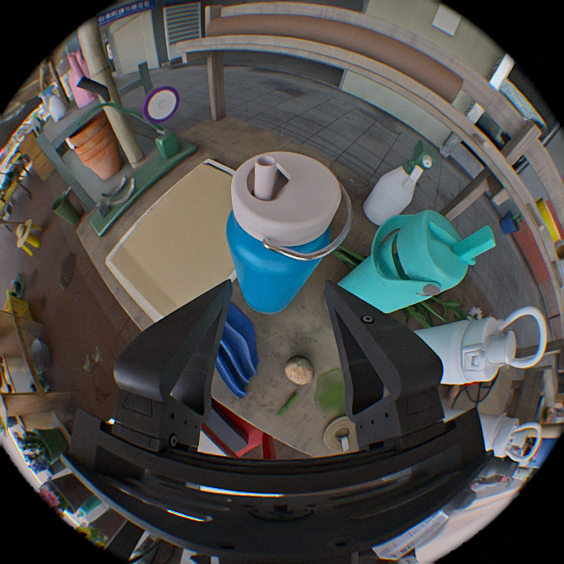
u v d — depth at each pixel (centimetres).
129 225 36.7
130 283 31.9
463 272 11.8
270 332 33.1
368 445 5.6
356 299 9.2
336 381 31.3
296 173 12.2
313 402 29.9
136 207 38.3
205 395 7.9
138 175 39.7
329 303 11.2
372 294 20.2
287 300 25.8
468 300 39.4
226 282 10.9
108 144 44.5
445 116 13.9
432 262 11.9
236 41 17.4
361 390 7.9
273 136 49.5
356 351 9.0
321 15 11.9
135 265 33.0
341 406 29.8
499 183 15.1
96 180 57.4
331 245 12.3
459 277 11.7
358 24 11.3
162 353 5.5
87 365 87.6
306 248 13.8
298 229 11.1
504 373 32.9
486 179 19.3
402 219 17.5
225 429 70.3
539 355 5.2
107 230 35.7
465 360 12.2
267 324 33.4
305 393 30.3
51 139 20.2
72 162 62.3
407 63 11.4
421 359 5.1
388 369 5.4
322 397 30.2
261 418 28.3
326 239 16.1
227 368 29.0
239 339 31.7
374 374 8.2
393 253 15.9
